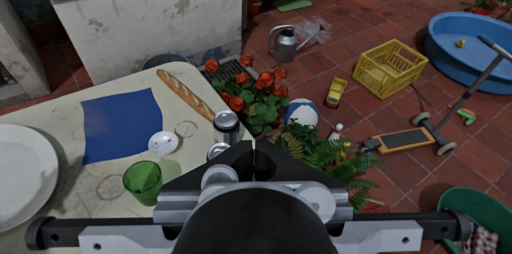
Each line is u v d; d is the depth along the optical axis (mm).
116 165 676
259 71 2054
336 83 1941
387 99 1962
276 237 66
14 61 1508
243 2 2219
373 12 2821
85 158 681
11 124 699
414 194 1477
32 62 1625
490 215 1345
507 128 1864
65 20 1323
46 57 1965
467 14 2509
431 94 2037
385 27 2638
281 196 87
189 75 915
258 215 74
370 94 1983
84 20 1371
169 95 847
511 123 1899
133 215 600
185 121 784
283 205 82
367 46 2395
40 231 107
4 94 1628
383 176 1536
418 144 1623
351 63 2212
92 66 1546
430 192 1493
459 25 2560
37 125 735
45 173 638
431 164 1616
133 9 1474
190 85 884
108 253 104
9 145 681
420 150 1679
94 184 639
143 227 107
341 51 2313
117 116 776
